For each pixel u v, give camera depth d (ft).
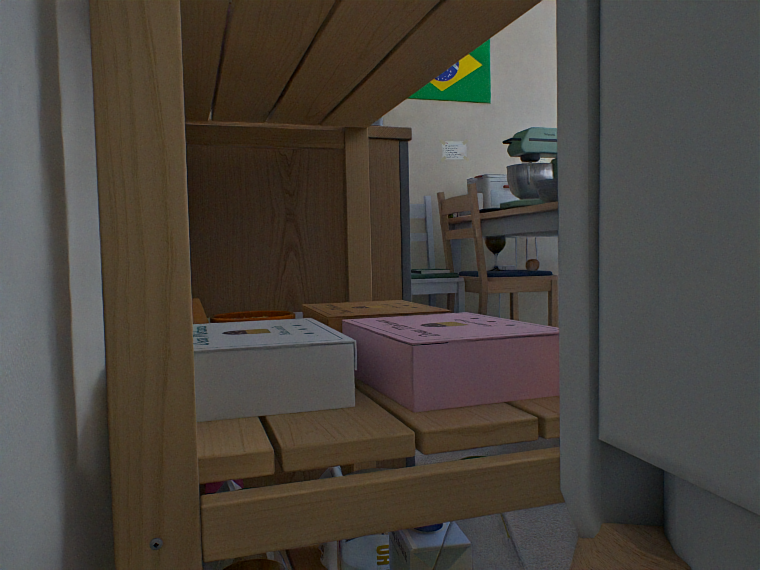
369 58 2.209
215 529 1.062
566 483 0.469
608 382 0.413
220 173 3.365
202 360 1.337
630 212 0.385
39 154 0.814
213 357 1.344
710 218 0.323
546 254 11.887
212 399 1.347
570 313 0.455
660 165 0.357
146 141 0.996
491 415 1.340
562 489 0.475
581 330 0.443
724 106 0.311
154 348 1.013
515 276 9.371
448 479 1.194
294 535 1.105
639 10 0.370
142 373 1.009
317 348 1.410
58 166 0.938
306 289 3.537
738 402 0.309
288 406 1.396
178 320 1.023
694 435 0.339
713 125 0.318
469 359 1.419
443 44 2.079
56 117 0.938
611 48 0.397
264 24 1.864
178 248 1.018
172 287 1.018
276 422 1.324
